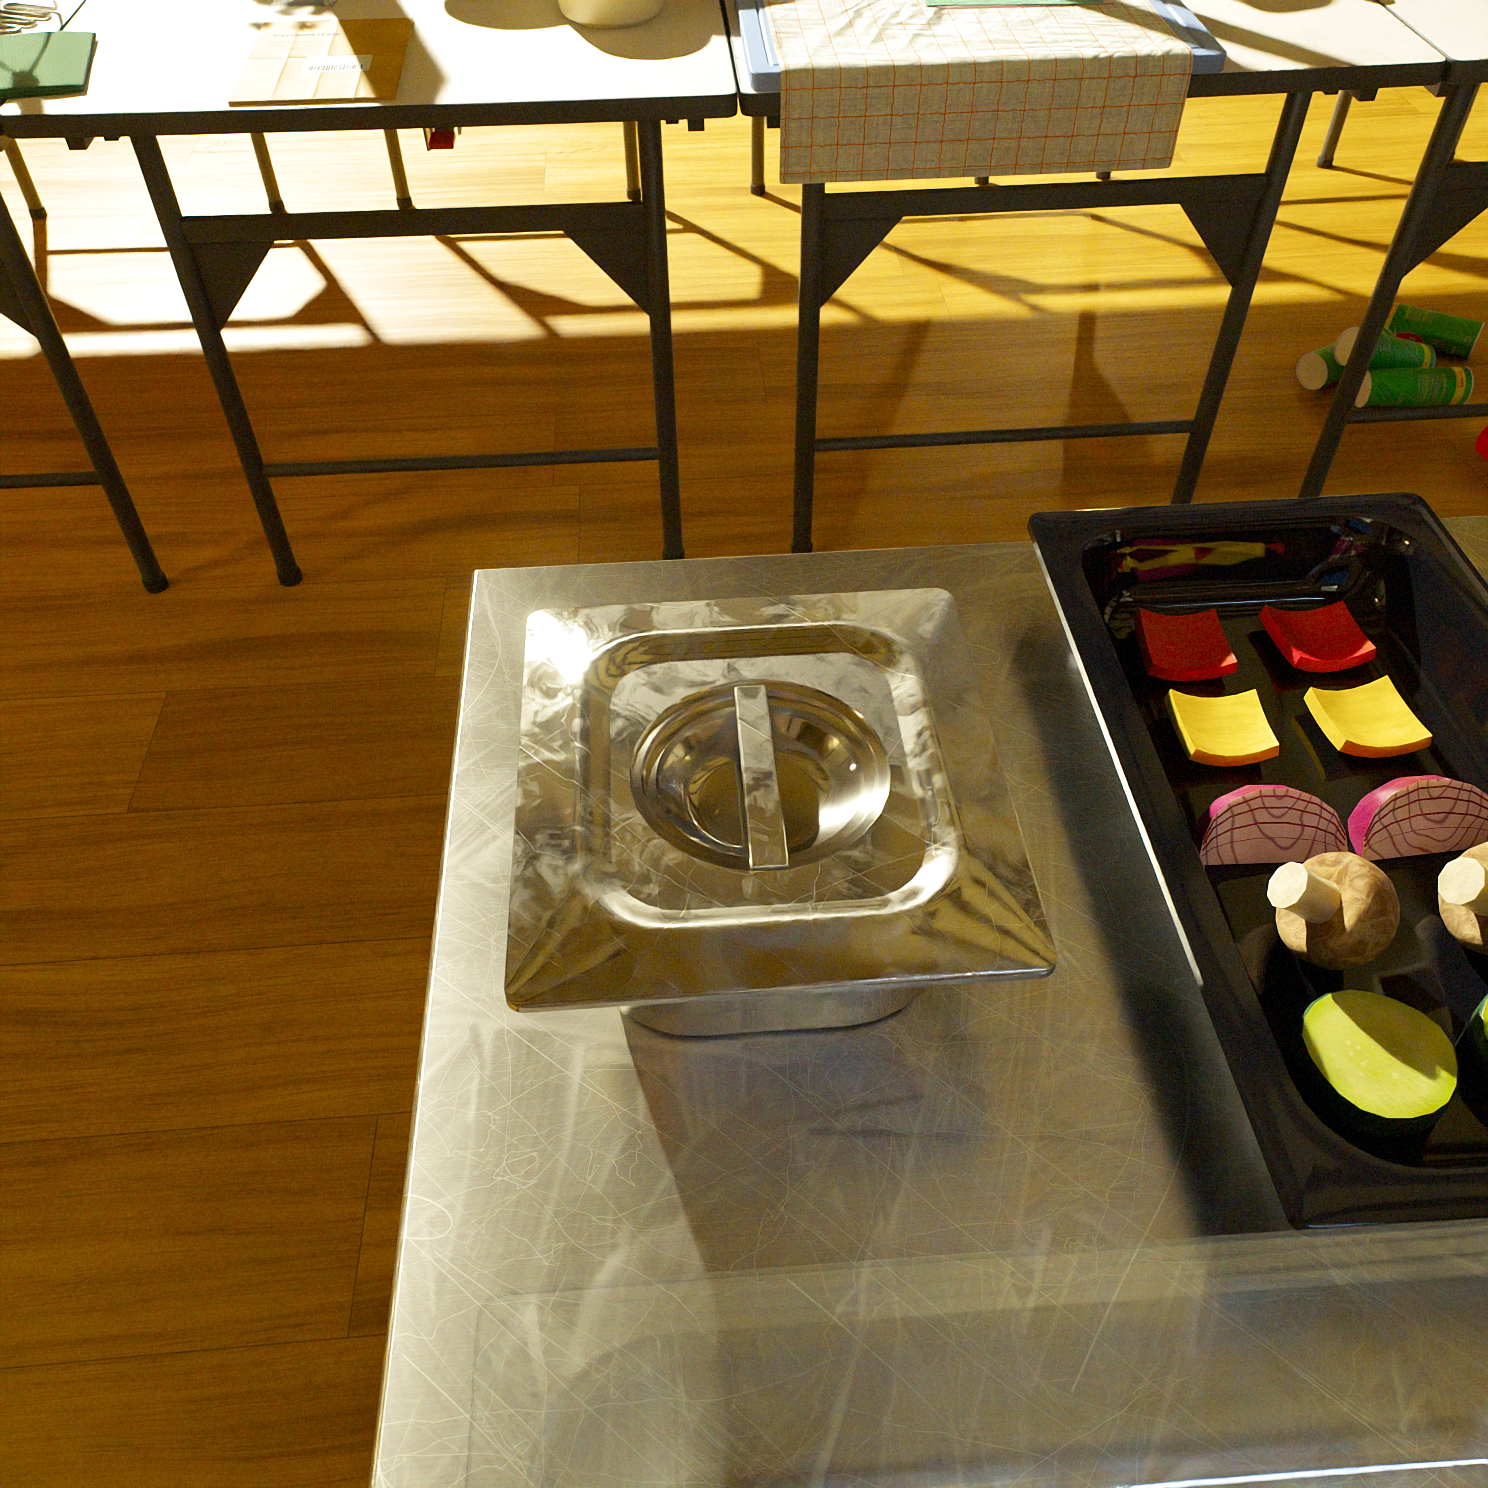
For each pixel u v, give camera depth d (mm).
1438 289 2647
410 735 1803
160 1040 1474
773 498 2181
